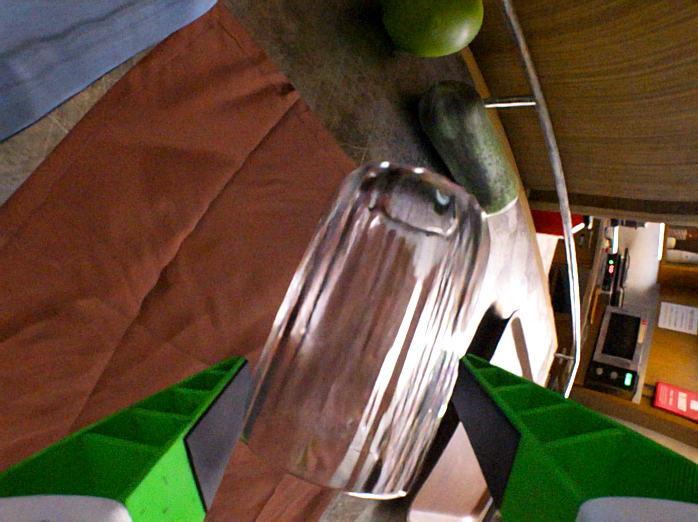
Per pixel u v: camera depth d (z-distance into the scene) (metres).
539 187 0.449
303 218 0.209
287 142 0.194
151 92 0.138
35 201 0.111
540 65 0.297
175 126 0.150
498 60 0.323
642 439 0.052
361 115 0.230
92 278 0.132
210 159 0.165
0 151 0.102
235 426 0.095
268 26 0.172
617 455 0.055
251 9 0.163
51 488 0.052
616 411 1.729
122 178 0.137
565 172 0.397
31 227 0.111
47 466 0.051
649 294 2.095
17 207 0.107
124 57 0.124
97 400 0.137
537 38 0.274
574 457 0.055
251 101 0.174
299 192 0.205
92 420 0.135
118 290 0.142
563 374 1.768
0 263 0.105
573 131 0.339
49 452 0.051
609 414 1.845
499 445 0.070
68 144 0.117
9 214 0.105
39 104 0.106
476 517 0.575
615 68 0.252
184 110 0.151
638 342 1.647
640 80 0.249
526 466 0.058
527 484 0.056
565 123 0.338
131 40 0.124
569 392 1.886
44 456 0.051
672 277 1.962
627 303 2.173
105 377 0.139
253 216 0.186
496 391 0.084
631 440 0.053
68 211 0.122
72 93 0.113
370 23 0.223
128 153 0.137
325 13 0.196
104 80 0.122
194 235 0.165
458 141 0.257
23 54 0.101
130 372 0.149
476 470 0.523
